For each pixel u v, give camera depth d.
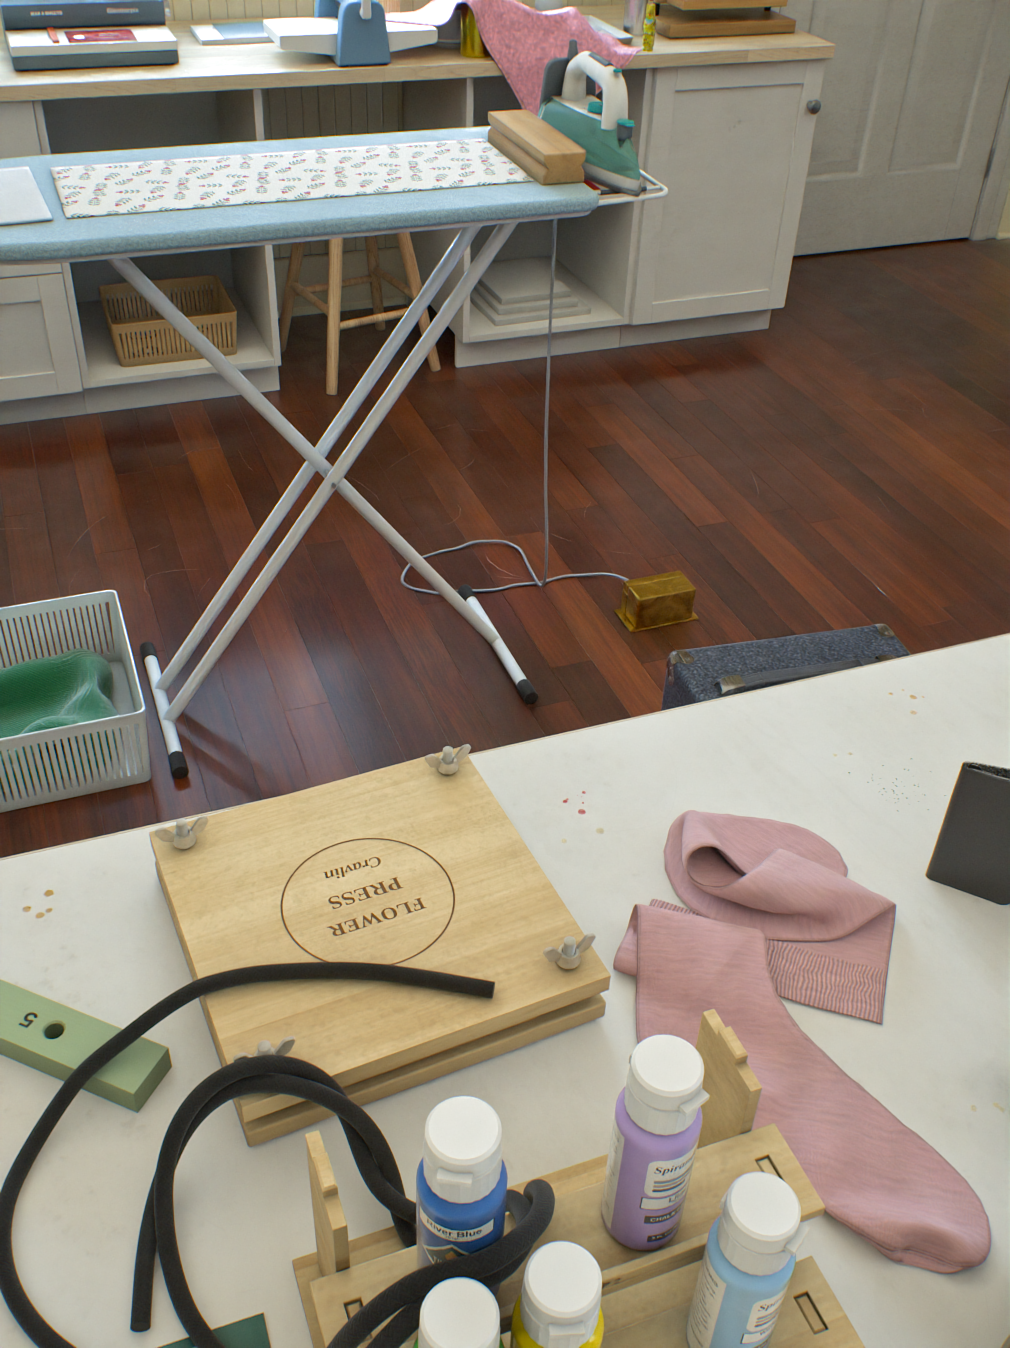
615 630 2.495
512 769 0.863
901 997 0.723
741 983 0.707
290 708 2.269
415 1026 0.649
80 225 1.612
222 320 3.119
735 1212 0.465
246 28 3.028
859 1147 0.641
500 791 0.845
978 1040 0.701
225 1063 0.637
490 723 2.257
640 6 3.130
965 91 4.068
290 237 1.659
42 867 0.777
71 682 2.214
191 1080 0.663
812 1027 0.704
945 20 3.900
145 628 2.442
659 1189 0.492
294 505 2.825
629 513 2.851
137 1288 0.568
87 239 1.576
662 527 2.809
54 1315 0.566
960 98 4.075
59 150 3.188
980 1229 0.609
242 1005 0.656
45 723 2.062
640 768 0.869
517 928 0.703
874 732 0.908
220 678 2.329
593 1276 0.444
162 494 2.841
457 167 1.855
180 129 3.261
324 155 1.873
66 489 2.843
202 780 2.122
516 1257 0.470
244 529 2.738
